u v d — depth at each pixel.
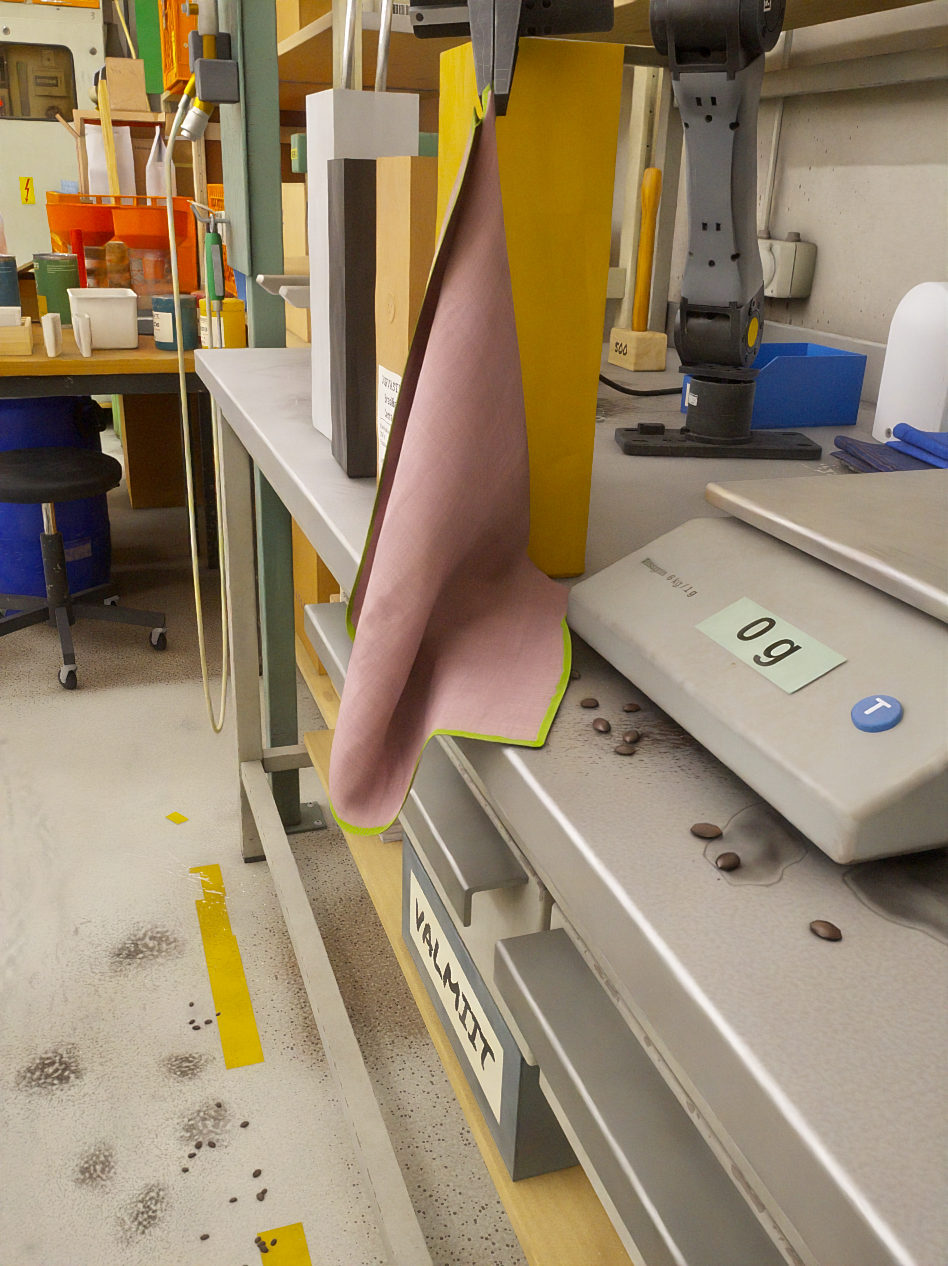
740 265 0.934
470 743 0.522
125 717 2.357
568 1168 1.035
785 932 0.363
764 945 0.356
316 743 1.809
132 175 3.494
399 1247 0.977
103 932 1.682
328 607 0.894
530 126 0.585
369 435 0.900
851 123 1.363
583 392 0.648
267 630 1.811
